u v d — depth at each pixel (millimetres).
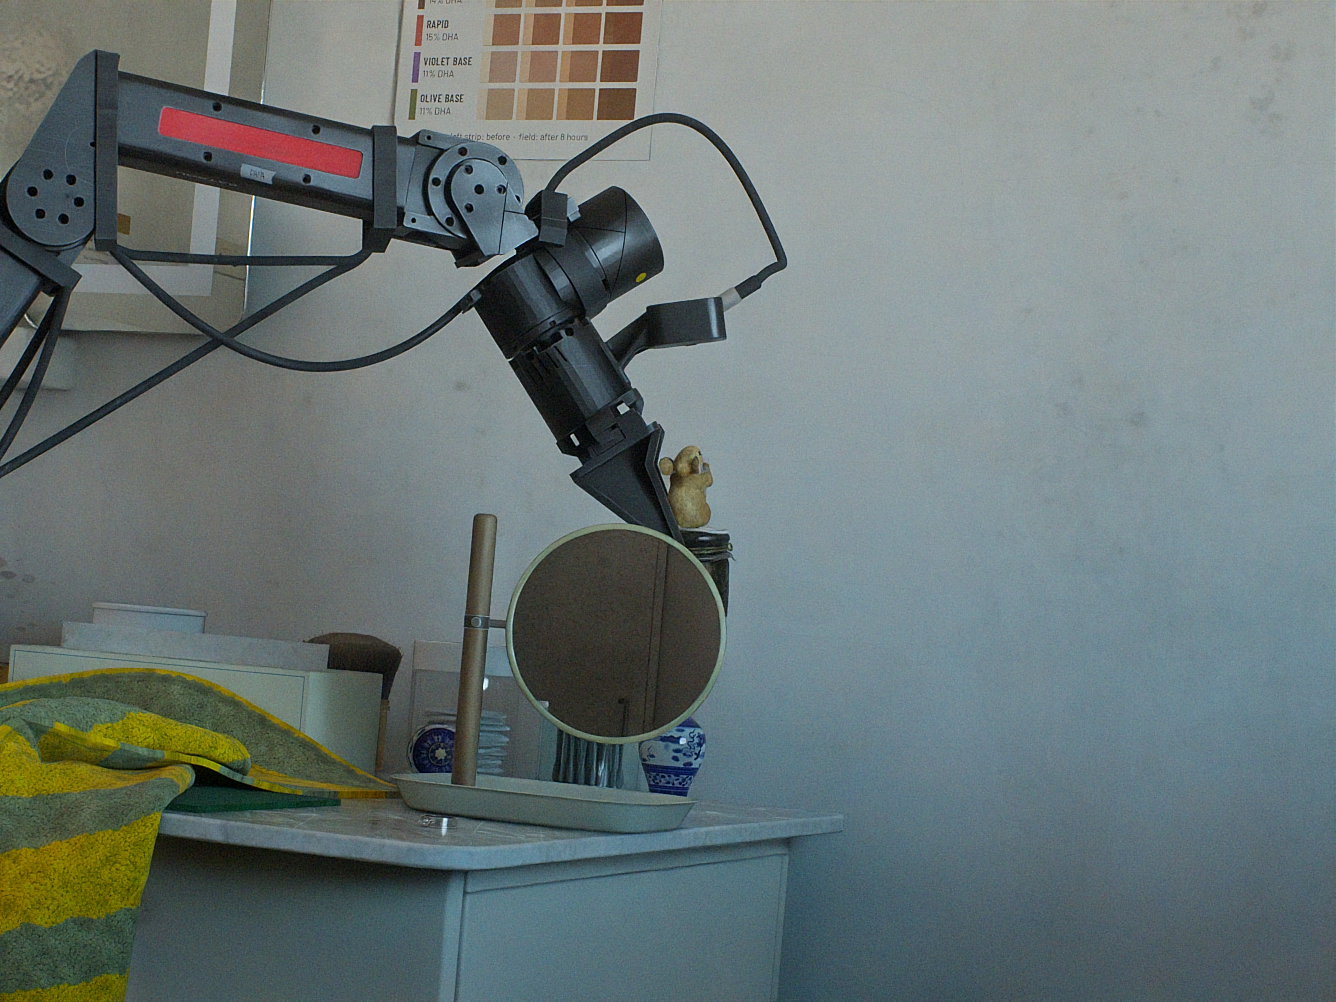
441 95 2068
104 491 2171
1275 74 1823
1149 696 1832
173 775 1445
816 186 1948
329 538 2088
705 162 1983
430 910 1420
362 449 2081
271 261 1675
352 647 1943
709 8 1989
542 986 1526
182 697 1759
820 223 1945
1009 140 1893
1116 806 1836
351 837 1367
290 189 1653
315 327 2104
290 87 2125
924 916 1885
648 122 1725
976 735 1878
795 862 1924
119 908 1394
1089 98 1873
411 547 2060
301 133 1651
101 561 2169
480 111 2054
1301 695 1793
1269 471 1809
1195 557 1825
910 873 1890
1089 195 1869
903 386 1913
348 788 1662
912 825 1892
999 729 1872
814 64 1954
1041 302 1878
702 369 1974
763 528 1948
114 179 1602
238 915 1465
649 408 1989
